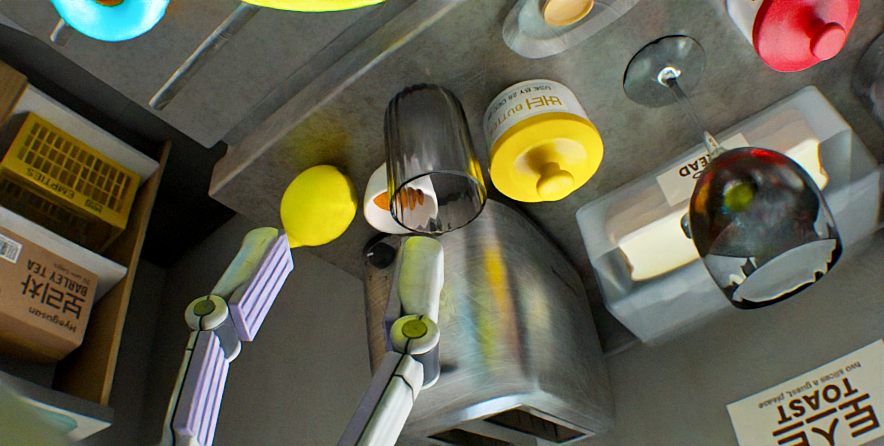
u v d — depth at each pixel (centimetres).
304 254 129.2
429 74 38.4
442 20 34.8
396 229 45.5
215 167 47.2
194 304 13.0
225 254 157.4
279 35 39.5
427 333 12.3
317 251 54.1
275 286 15.4
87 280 114.1
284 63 41.7
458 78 39.0
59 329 102.1
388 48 36.5
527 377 38.4
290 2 28.4
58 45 35.9
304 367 109.8
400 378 11.3
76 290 110.1
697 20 36.5
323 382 104.0
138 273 173.1
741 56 39.7
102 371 103.4
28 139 122.3
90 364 110.8
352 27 40.2
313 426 100.0
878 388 47.0
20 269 98.7
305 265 126.7
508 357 38.7
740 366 59.0
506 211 48.5
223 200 46.1
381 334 45.5
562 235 57.4
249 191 45.7
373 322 47.0
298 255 130.7
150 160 139.8
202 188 168.0
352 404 96.4
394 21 38.0
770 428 53.1
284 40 39.9
